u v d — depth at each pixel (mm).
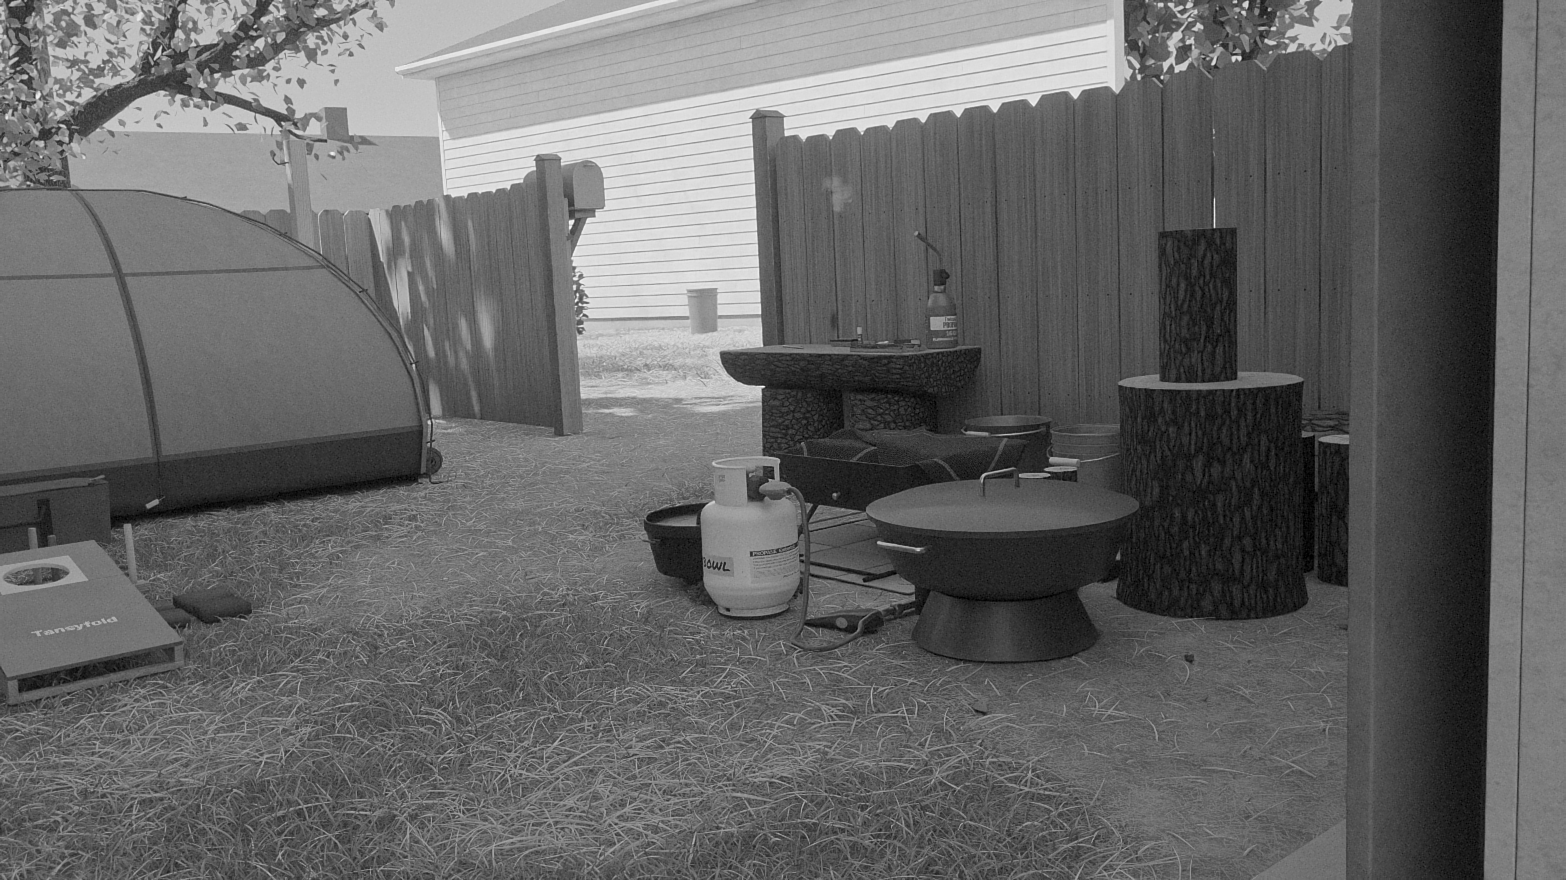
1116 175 3733
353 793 1810
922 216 4315
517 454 5578
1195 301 2545
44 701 2311
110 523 3878
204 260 4497
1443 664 908
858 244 4559
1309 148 3296
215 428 4320
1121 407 2655
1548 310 730
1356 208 827
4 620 2536
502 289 6500
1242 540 2503
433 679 2381
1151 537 2582
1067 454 3560
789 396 4409
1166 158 3604
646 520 2981
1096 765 1826
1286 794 1684
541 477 4777
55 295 4137
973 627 2337
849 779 1814
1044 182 3927
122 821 1765
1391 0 807
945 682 2216
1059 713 2043
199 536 3912
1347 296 3268
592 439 6017
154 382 4217
